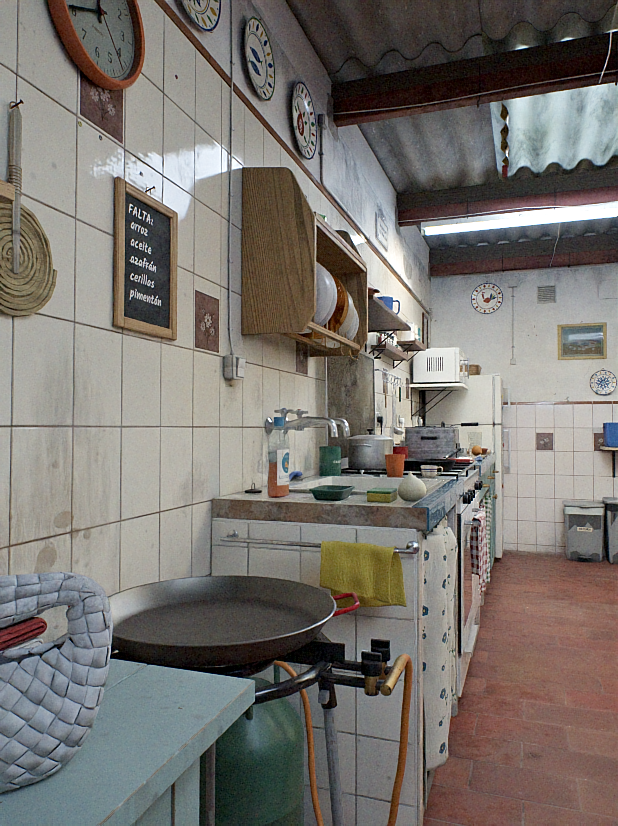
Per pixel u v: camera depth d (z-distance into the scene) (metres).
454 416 5.115
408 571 1.545
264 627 1.056
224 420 1.815
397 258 4.289
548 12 2.366
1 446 1.044
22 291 1.075
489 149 3.679
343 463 2.800
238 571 1.696
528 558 5.153
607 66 2.457
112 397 1.324
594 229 5.271
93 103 1.274
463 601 2.418
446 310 5.738
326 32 2.538
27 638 0.733
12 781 0.465
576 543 5.053
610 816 1.735
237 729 1.348
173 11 1.558
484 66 2.620
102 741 0.549
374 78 2.776
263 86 2.076
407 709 1.097
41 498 1.129
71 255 1.208
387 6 2.343
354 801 1.574
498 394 5.006
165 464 1.518
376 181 3.698
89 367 1.255
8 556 1.058
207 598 1.225
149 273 1.443
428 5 2.398
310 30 2.473
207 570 1.712
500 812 1.750
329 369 2.788
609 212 3.837
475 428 5.057
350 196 3.144
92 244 1.267
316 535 1.626
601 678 2.689
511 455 5.517
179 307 1.584
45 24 1.147
